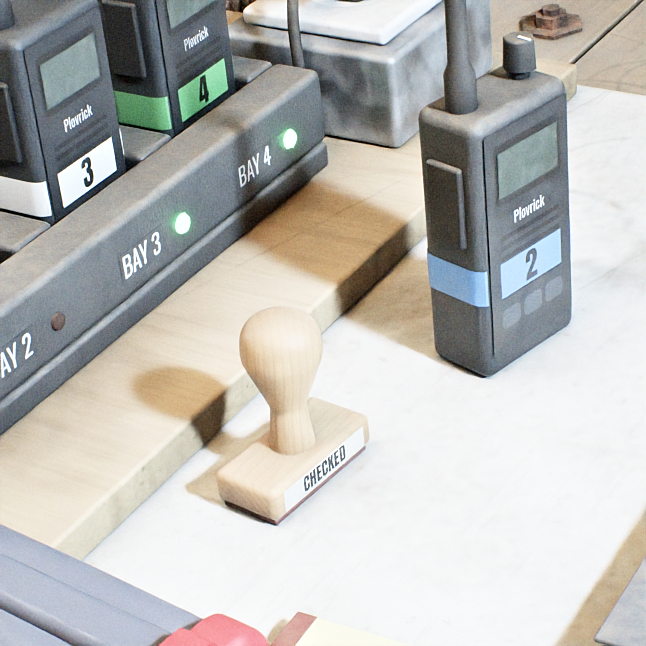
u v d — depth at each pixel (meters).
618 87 1.101
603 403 0.759
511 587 0.668
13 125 0.773
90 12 0.786
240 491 0.710
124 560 0.702
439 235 0.755
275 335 0.689
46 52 0.768
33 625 0.415
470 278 0.756
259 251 0.855
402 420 0.762
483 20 0.975
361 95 0.922
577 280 0.842
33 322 0.747
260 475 0.710
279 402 0.706
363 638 0.642
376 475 0.732
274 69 0.898
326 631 0.647
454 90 0.723
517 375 0.782
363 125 0.931
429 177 0.744
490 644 0.643
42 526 0.694
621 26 1.175
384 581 0.677
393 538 0.698
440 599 0.666
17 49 0.755
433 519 0.705
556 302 0.792
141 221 0.796
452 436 0.749
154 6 0.825
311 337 0.693
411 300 0.841
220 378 0.768
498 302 0.763
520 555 0.682
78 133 0.797
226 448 0.757
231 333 0.797
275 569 0.689
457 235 0.747
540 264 0.775
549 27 1.175
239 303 0.818
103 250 0.777
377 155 0.926
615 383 0.770
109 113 0.812
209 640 0.396
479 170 0.728
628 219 0.885
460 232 0.745
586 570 0.672
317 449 0.721
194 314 0.813
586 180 0.922
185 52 0.851
